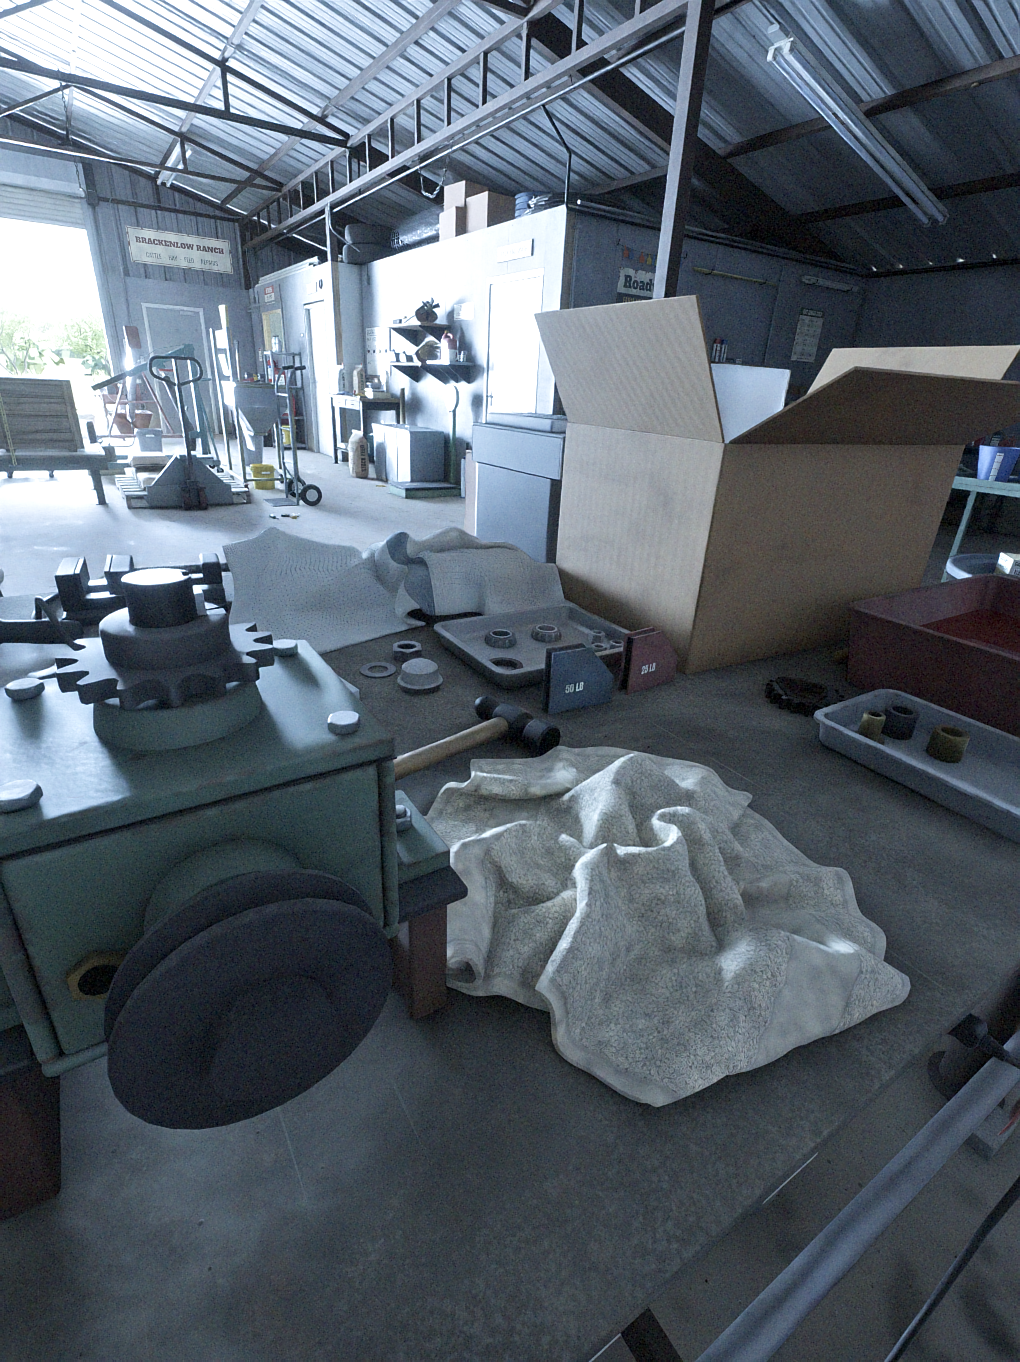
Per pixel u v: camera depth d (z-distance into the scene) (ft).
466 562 3.374
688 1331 2.879
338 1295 0.896
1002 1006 3.588
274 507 19.669
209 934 0.639
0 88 28.885
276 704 0.986
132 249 35.192
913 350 3.664
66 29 22.304
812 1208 3.341
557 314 2.896
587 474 3.292
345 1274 0.917
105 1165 1.026
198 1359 0.831
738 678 2.918
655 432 2.824
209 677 0.833
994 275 20.590
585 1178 1.043
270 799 0.847
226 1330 0.857
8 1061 0.854
